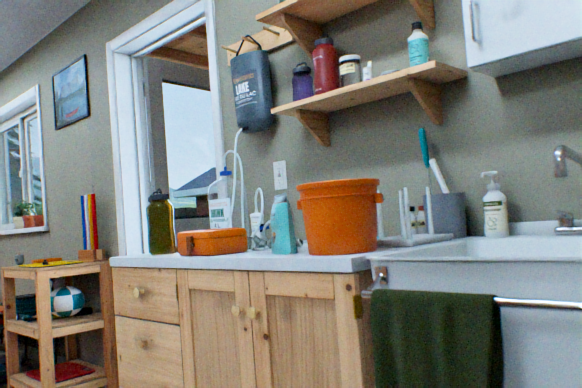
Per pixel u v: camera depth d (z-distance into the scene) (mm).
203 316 1506
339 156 1908
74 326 2994
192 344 1539
